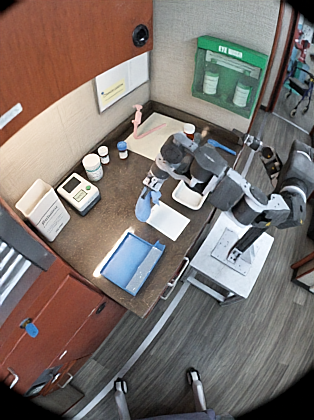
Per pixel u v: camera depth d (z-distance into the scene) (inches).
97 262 29.32
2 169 23.20
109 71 30.90
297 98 128.78
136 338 51.86
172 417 26.47
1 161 22.52
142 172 38.07
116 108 38.79
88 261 29.37
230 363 45.52
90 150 38.17
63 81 12.28
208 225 71.63
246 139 34.51
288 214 18.93
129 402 39.09
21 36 7.46
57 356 22.20
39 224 26.55
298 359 41.18
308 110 120.00
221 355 47.48
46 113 25.62
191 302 57.75
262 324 51.58
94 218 33.19
